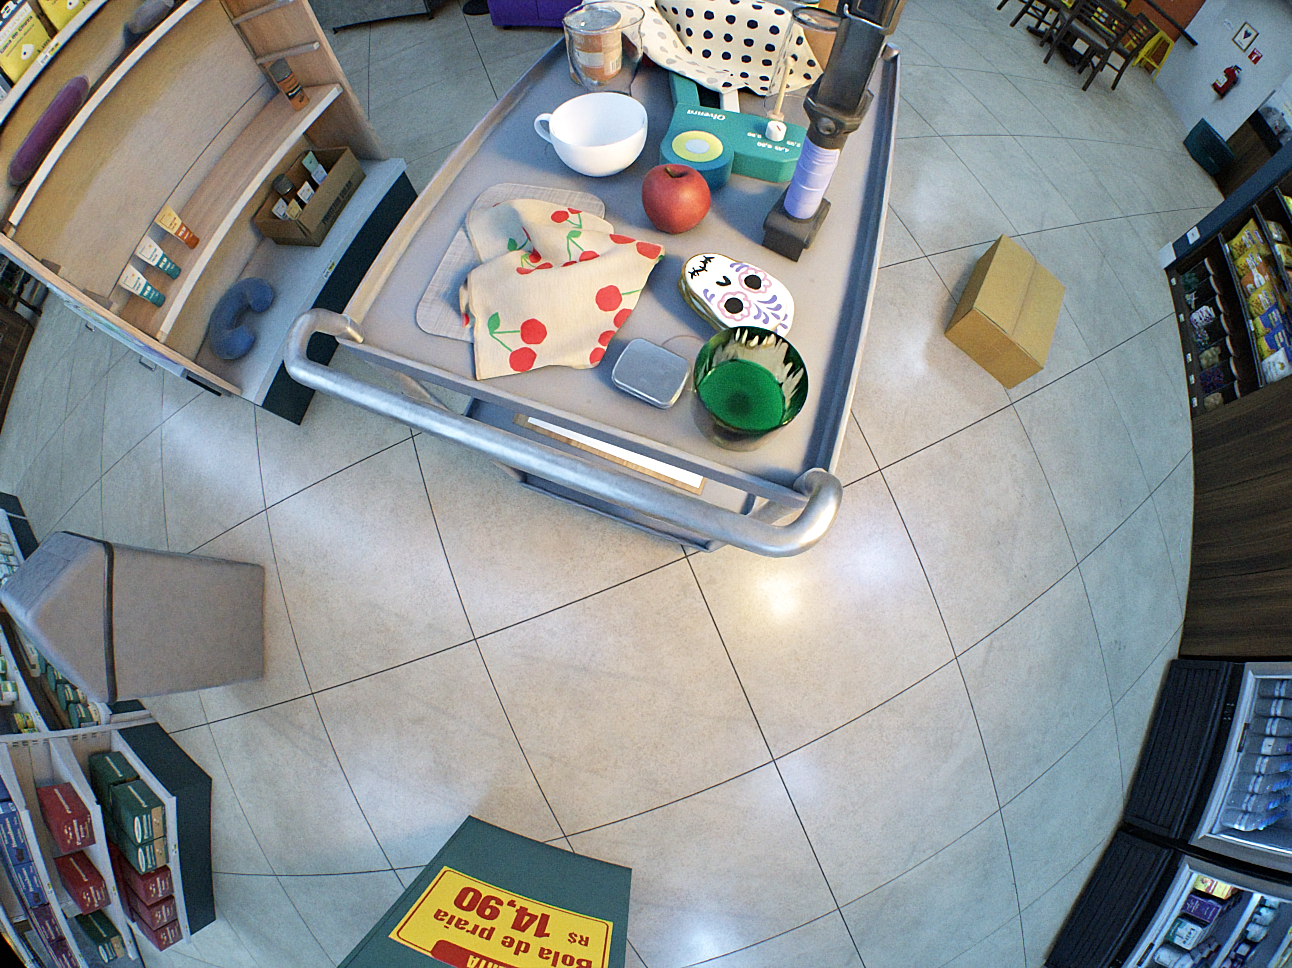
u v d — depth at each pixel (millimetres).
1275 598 730
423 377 424
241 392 1040
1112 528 1279
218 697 1080
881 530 1265
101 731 720
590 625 1196
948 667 1181
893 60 560
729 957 968
